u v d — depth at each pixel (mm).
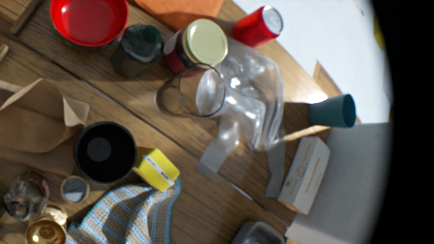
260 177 519
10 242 517
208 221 517
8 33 1276
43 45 528
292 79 526
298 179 474
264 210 517
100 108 524
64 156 503
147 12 529
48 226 468
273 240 493
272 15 411
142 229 472
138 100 525
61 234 459
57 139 503
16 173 521
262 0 1287
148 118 523
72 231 511
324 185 486
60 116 520
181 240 516
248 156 521
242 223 516
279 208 516
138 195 513
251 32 452
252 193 518
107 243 487
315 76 1271
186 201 518
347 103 424
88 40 518
